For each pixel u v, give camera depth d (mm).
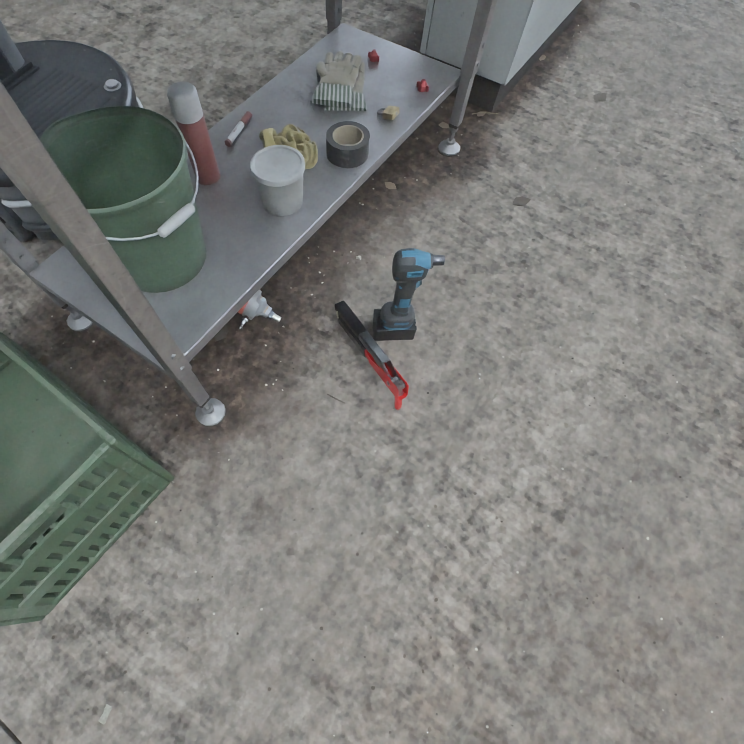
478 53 1140
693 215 1298
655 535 929
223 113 1491
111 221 700
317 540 926
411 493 966
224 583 892
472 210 1308
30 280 1205
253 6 1756
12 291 1189
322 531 934
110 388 1071
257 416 1040
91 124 779
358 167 1066
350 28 1306
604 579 894
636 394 1063
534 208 1311
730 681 823
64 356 1107
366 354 1046
